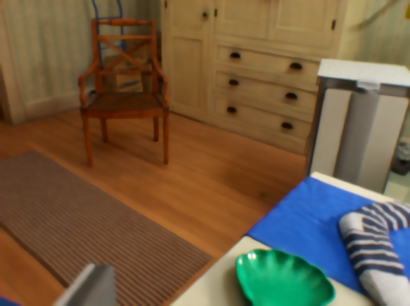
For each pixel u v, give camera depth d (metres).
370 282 0.475
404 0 2.473
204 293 0.470
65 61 3.408
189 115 3.482
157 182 2.383
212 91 3.197
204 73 3.191
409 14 2.149
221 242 1.857
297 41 2.547
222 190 2.319
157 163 2.628
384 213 0.616
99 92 2.631
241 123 3.103
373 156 1.616
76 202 2.131
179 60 3.348
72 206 2.093
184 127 3.287
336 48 2.388
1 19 2.846
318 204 0.668
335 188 0.723
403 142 2.695
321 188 0.721
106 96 2.555
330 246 0.561
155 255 1.745
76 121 3.332
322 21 2.400
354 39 2.596
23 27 3.014
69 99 3.541
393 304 0.451
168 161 2.603
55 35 3.255
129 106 2.377
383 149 1.588
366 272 0.487
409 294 0.467
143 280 1.598
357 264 0.513
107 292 0.131
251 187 2.365
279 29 2.605
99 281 0.127
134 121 3.382
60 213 2.027
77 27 3.402
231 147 2.925
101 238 1.845
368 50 2.721
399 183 2.479
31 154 2.670
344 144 1.627
